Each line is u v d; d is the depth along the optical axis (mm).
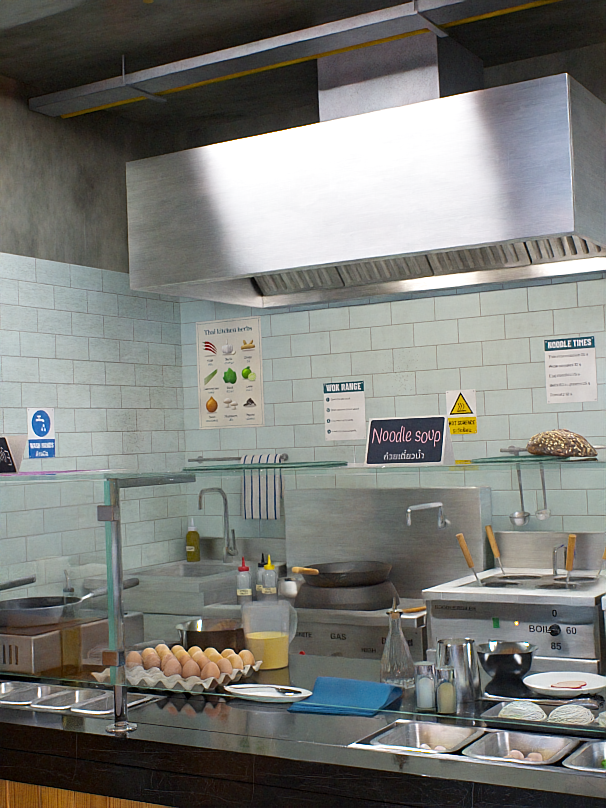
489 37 4262
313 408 5009
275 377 5111
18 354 4468
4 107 4471
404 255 3745
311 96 4904
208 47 4251
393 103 4210
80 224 4817
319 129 3872
